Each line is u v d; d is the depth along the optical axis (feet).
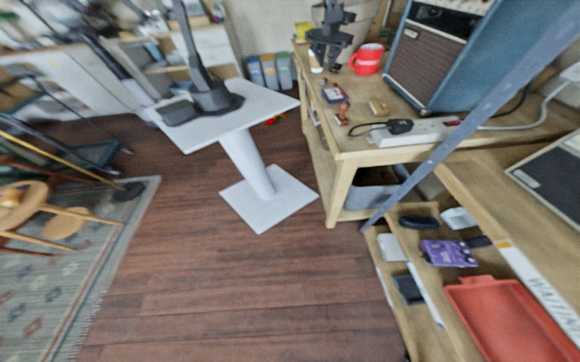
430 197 3.483
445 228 2.204
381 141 1.411
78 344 3.072
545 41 0.739
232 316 3.110
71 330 3.198
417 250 2.077
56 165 5.534
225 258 3.753
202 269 3.658
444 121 1.444
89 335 3.138
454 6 1.212
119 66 5.684
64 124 8.439
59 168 5.310
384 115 1.718
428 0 1.402
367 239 3.392
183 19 1.472
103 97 7.673
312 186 4.719
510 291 1.751
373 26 2.913
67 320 3.302
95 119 8.454
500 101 0.927
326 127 1.711
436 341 2.435
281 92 8.345
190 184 5.195
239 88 2.504
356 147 1.495
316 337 2.832
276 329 2.941
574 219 0.976
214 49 6.252
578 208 0.953
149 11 6.522
